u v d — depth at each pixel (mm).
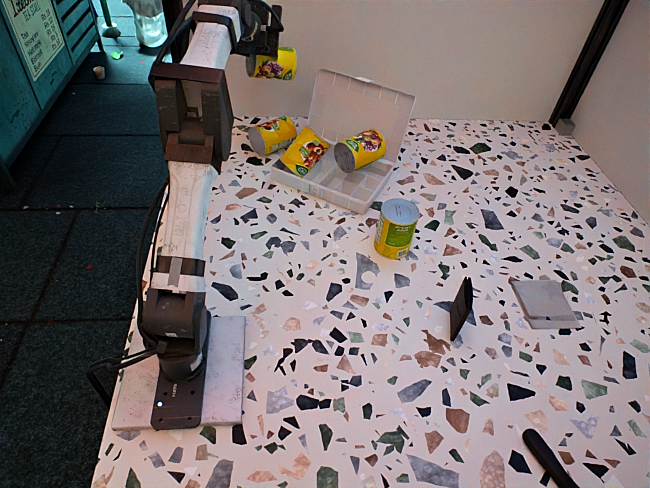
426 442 646
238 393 666
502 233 980
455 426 665
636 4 1051
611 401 709
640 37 1043
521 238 973
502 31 1143
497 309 829
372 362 733
